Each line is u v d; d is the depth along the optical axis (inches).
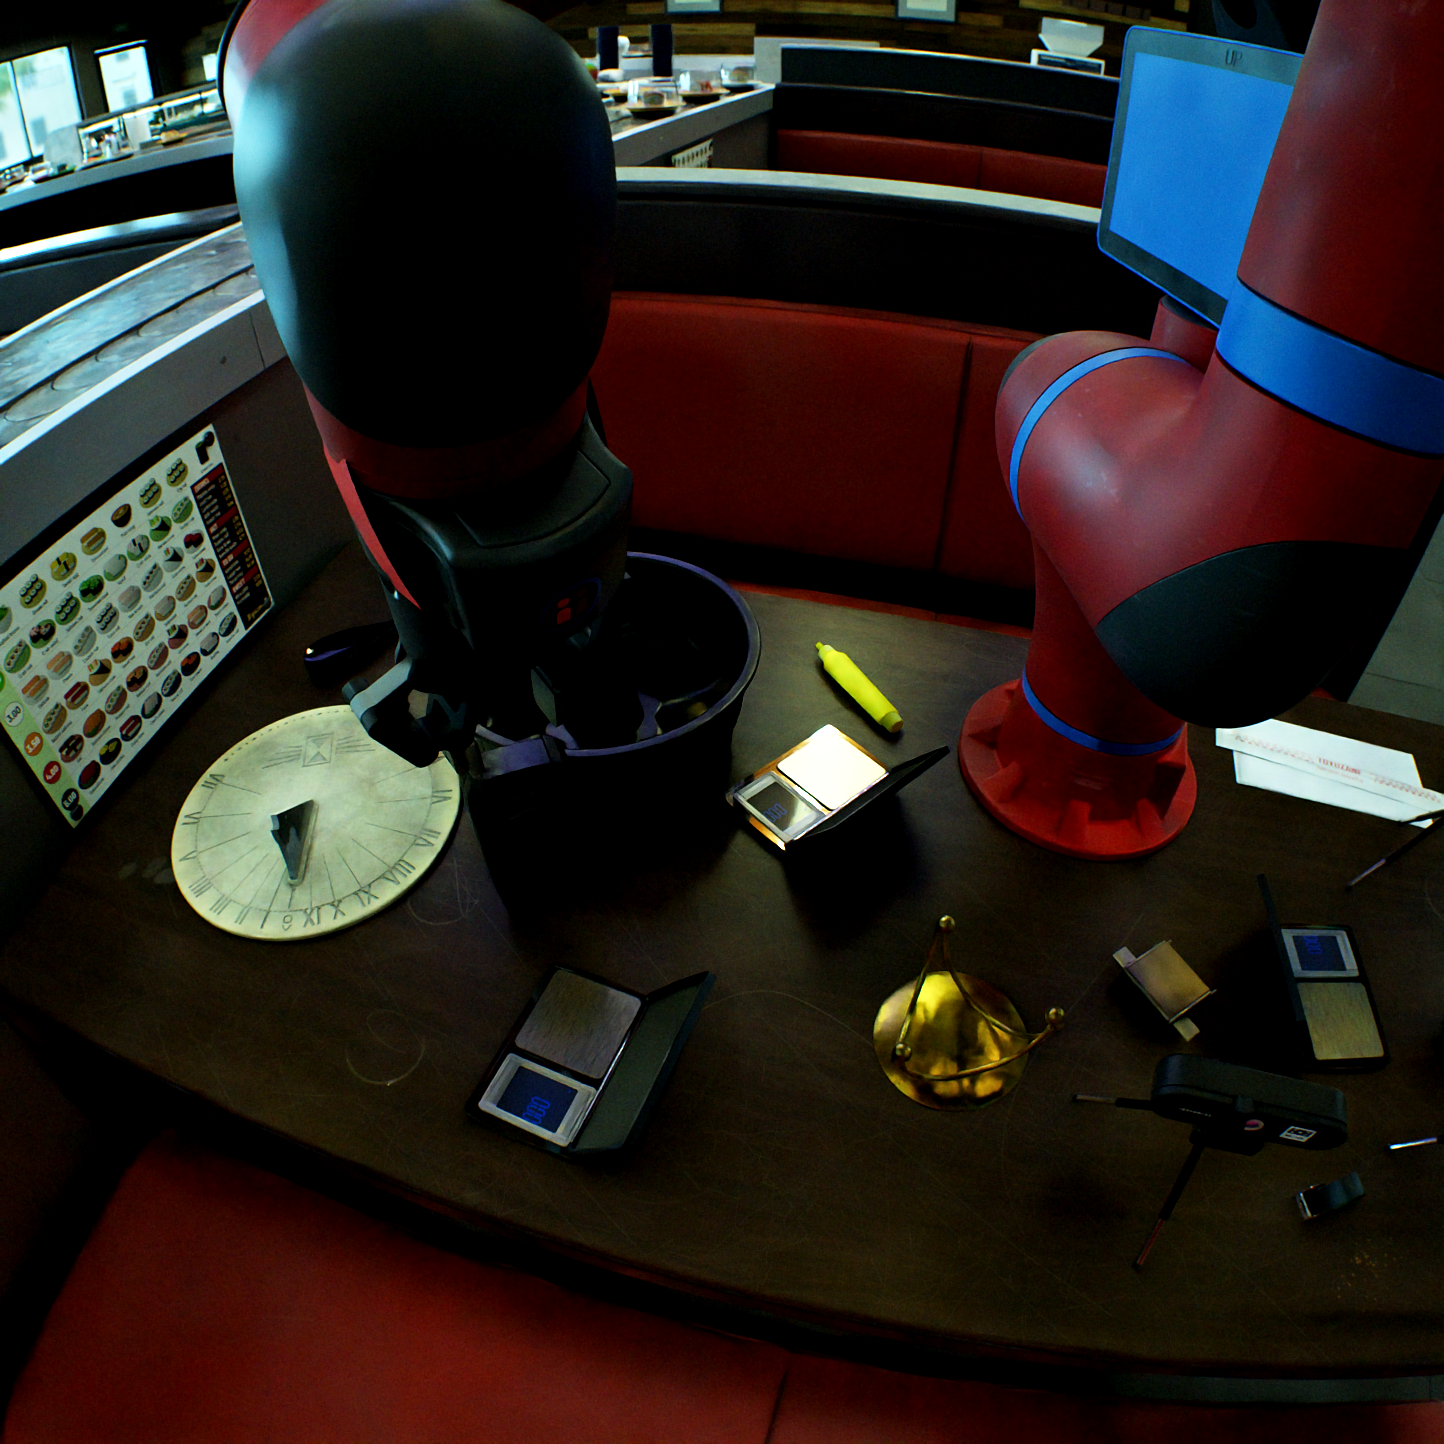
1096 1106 20.09
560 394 8.88
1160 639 13.95
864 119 95.61
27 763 24.69
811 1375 24.52
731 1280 17.56
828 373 43.52
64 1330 23.59
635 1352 25.11
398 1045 21.82
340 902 24.84
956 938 23.95
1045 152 91.95
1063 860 25.74
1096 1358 15.79
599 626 16.21
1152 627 14.00
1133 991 21.52
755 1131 20.17
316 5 6.88
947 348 41.01
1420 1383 31.99
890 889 25.24
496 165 6.40
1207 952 23.08
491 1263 27.73
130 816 27.51
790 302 42.84
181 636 30.32
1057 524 16.49
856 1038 21.89
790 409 45.53
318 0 6.93
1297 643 12.41
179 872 25.49
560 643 17.00
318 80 5.74
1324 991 21.36
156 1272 25.79
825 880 25.54
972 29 218.86
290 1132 19.92
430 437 8.46
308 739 29.73
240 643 34.46
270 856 26.00
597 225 7.64
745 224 40.46
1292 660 12.68
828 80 96.12
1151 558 13.59
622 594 15.66
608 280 8.48
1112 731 23.96
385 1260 27.13
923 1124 20.11
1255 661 12.92
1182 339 17.59
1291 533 11.32
